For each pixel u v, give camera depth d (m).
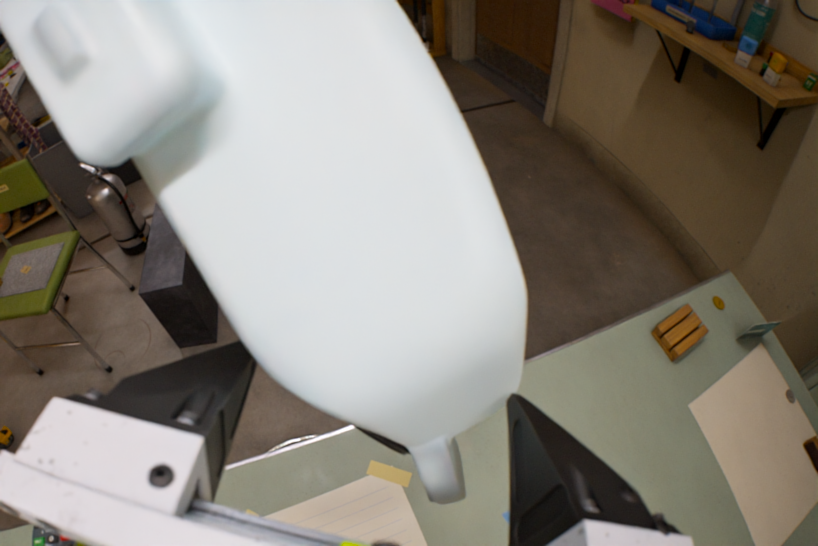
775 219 0.582
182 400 0.111
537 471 0.102
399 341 0.100
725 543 0.284
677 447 0.364
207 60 0.078
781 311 0.652
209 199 0.100
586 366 0.459
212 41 0.080
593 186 1.379
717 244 0.882
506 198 1.498
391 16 0.067
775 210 0.571
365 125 0.079
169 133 0.093
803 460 0.250
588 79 1.189
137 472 0.090
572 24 1.084
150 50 0.065
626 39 0.866
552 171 1.483
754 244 0.704
